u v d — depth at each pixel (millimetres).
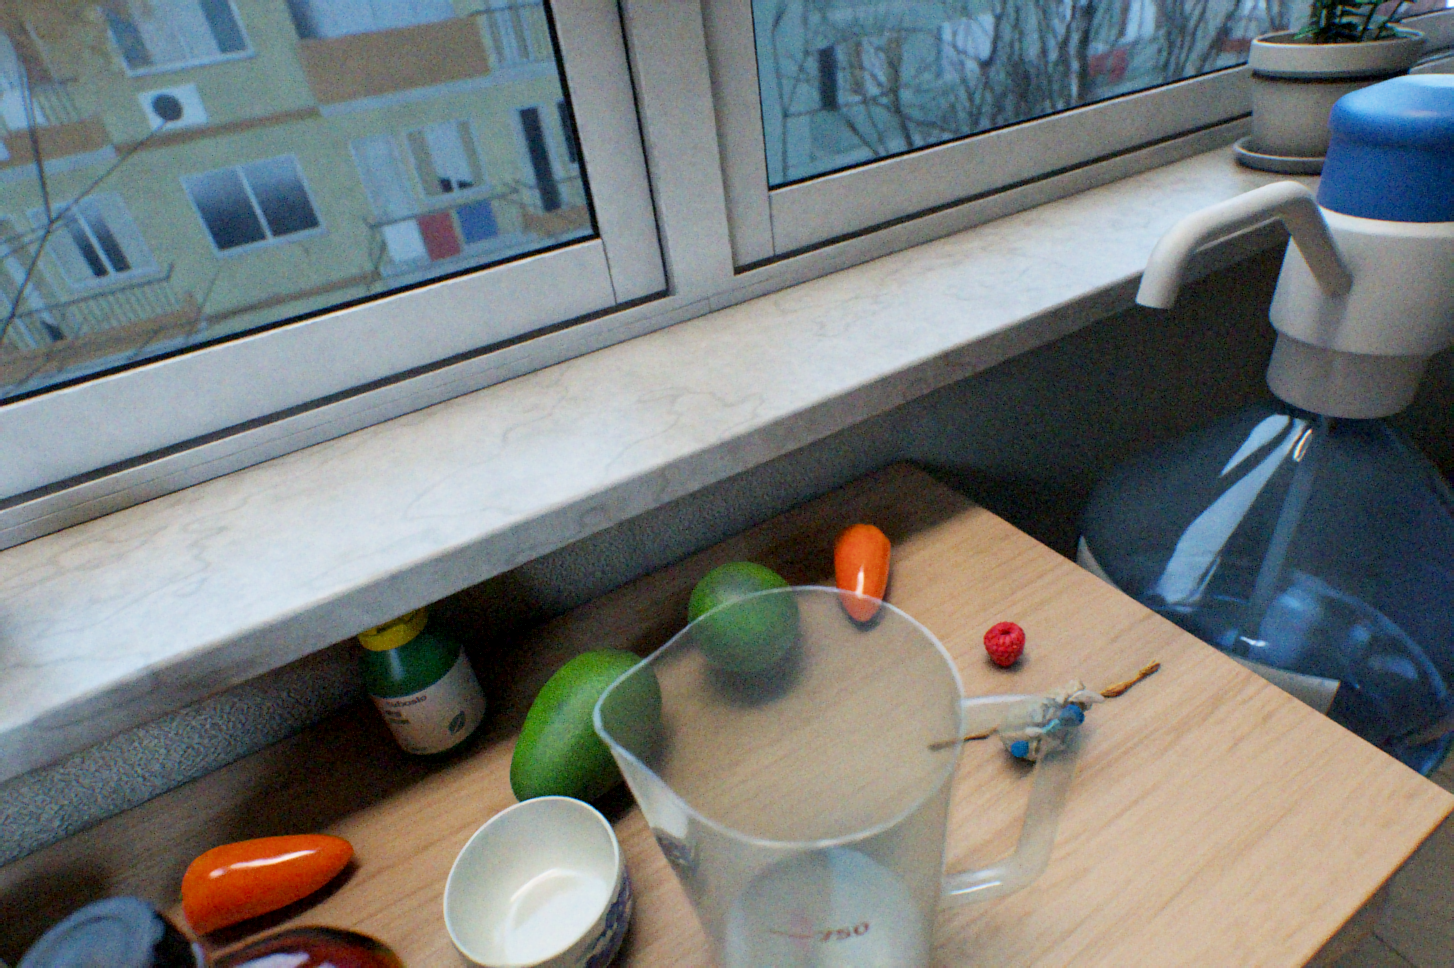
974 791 389
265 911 370
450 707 431
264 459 472
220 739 463
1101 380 761
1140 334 760
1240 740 392
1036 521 816
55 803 430
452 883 334
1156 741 399
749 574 436
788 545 575
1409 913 1004
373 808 427
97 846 428
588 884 367
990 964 321
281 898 369
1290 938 314
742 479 581
